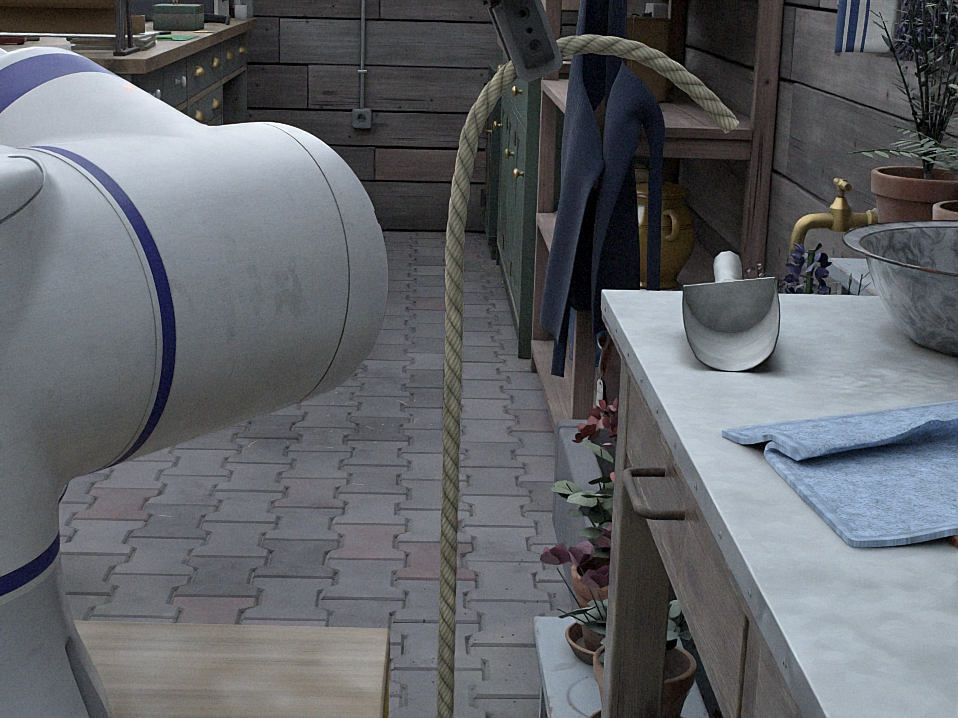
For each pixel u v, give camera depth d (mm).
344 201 804
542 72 721
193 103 5061
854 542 857
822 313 1437
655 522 1295
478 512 3431
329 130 6745
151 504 3425
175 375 703
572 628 2080
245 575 3046
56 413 648
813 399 1150
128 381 678
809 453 976
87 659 709
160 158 735
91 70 818
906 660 718
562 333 3254
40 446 648
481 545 3243
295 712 775
